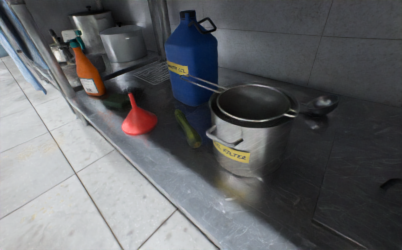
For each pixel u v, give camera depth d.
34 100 1.234
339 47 0.627
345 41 0.610
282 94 0.406
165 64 1.087
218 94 0.456
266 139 0.345
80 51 0.736
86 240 0.498
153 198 0.581
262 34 0.781
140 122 0.576
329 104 0.583
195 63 0.589
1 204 0.614
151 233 0.497
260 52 0.825
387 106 0.585
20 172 0.720
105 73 1.053
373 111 0.571
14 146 0.854
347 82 0.658
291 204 0.360
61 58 1.123
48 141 0.862
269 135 0.340
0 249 0.505
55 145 0.834
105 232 0.509
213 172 0.438
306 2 0.630
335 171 0.402
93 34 1.321
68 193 0.622
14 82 1.543
